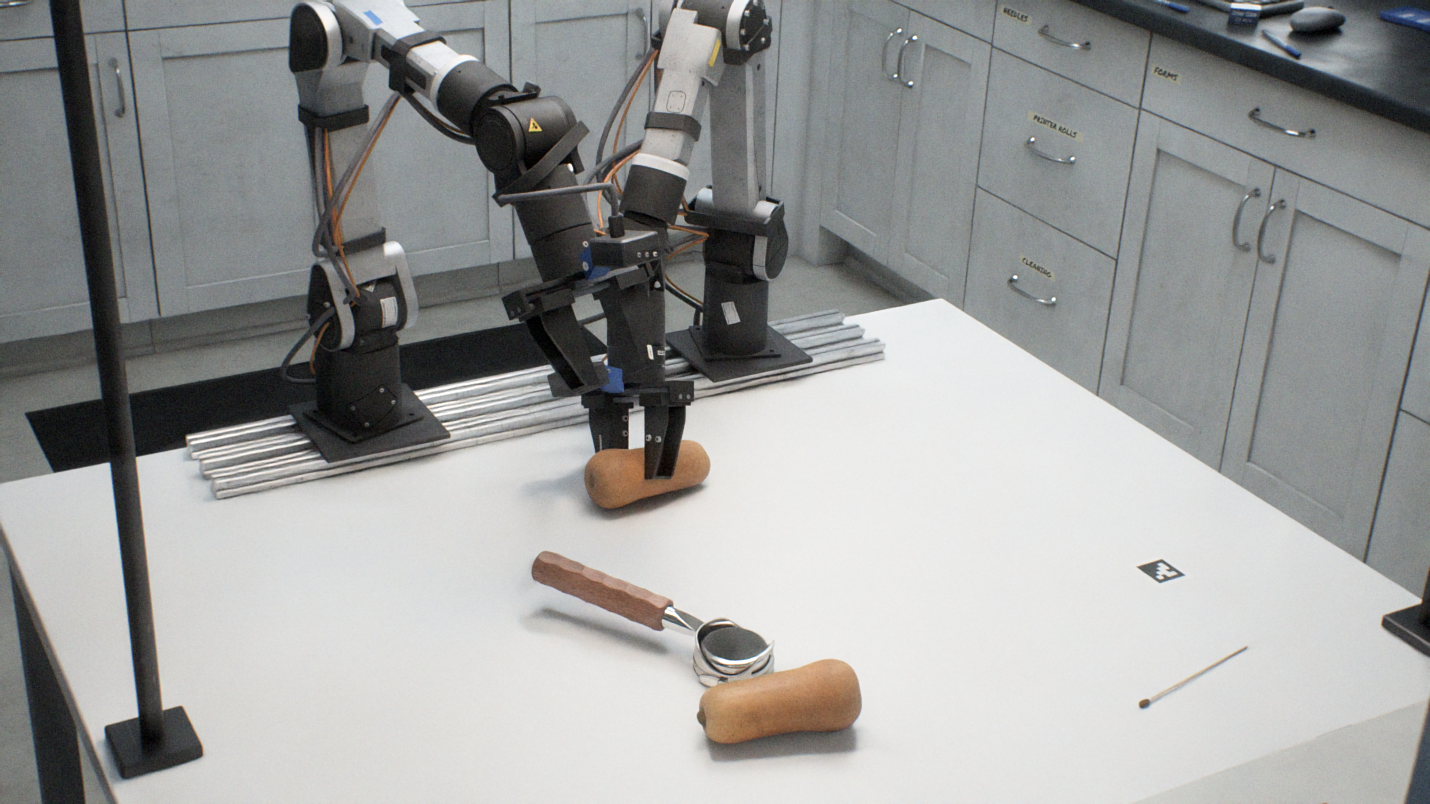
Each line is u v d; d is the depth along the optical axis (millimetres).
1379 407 3149
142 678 1443
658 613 1610
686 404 1814
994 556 1786
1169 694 1597
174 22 3732
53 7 1216
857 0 4280
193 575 1705
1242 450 3451
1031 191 3849
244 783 1446
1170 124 3457
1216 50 3273
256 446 1886
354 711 1531
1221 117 3341
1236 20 3334
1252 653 1658
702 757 1493
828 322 2226
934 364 2166
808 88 4539
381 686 1563
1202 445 3542
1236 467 3473
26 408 3826
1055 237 3808
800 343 2161
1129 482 1929
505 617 1661
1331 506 3297
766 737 1519
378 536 1777
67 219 3796
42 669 1893
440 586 1702
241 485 1836
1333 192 3149
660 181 1832
